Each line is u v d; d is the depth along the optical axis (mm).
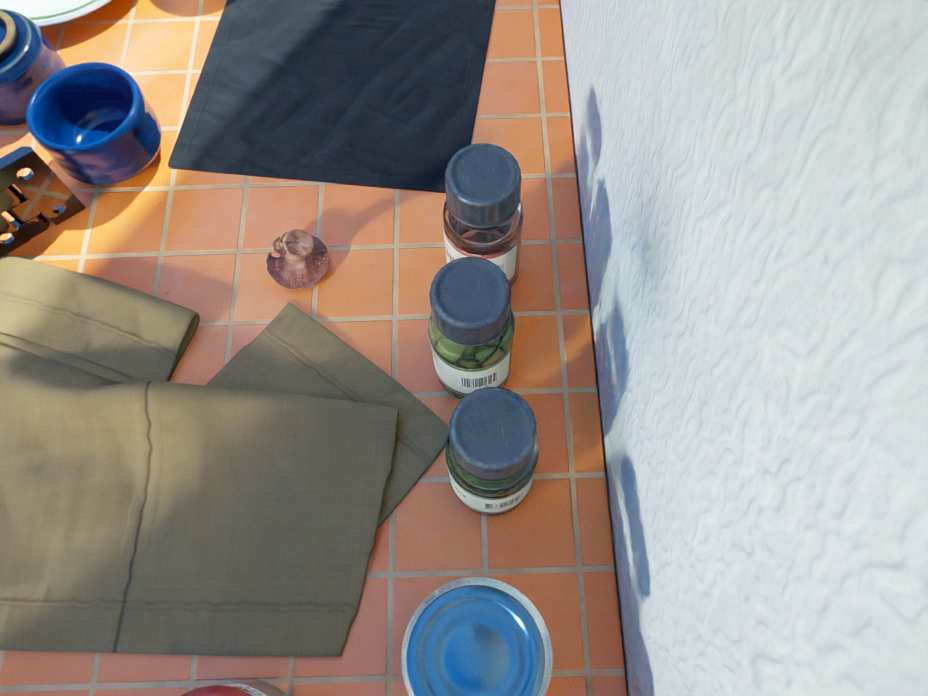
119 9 536
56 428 404
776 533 172
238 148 484
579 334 429
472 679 274
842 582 141
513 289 441
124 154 447
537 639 279
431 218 462
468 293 328
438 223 460
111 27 529
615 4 339
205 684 360
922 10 111
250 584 375
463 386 385
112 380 421
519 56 512
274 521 383
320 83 504
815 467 151
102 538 386
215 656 365
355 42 518
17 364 420
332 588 374
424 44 516
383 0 533
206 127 492
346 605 371
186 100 502
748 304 185
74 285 436
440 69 507
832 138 140
